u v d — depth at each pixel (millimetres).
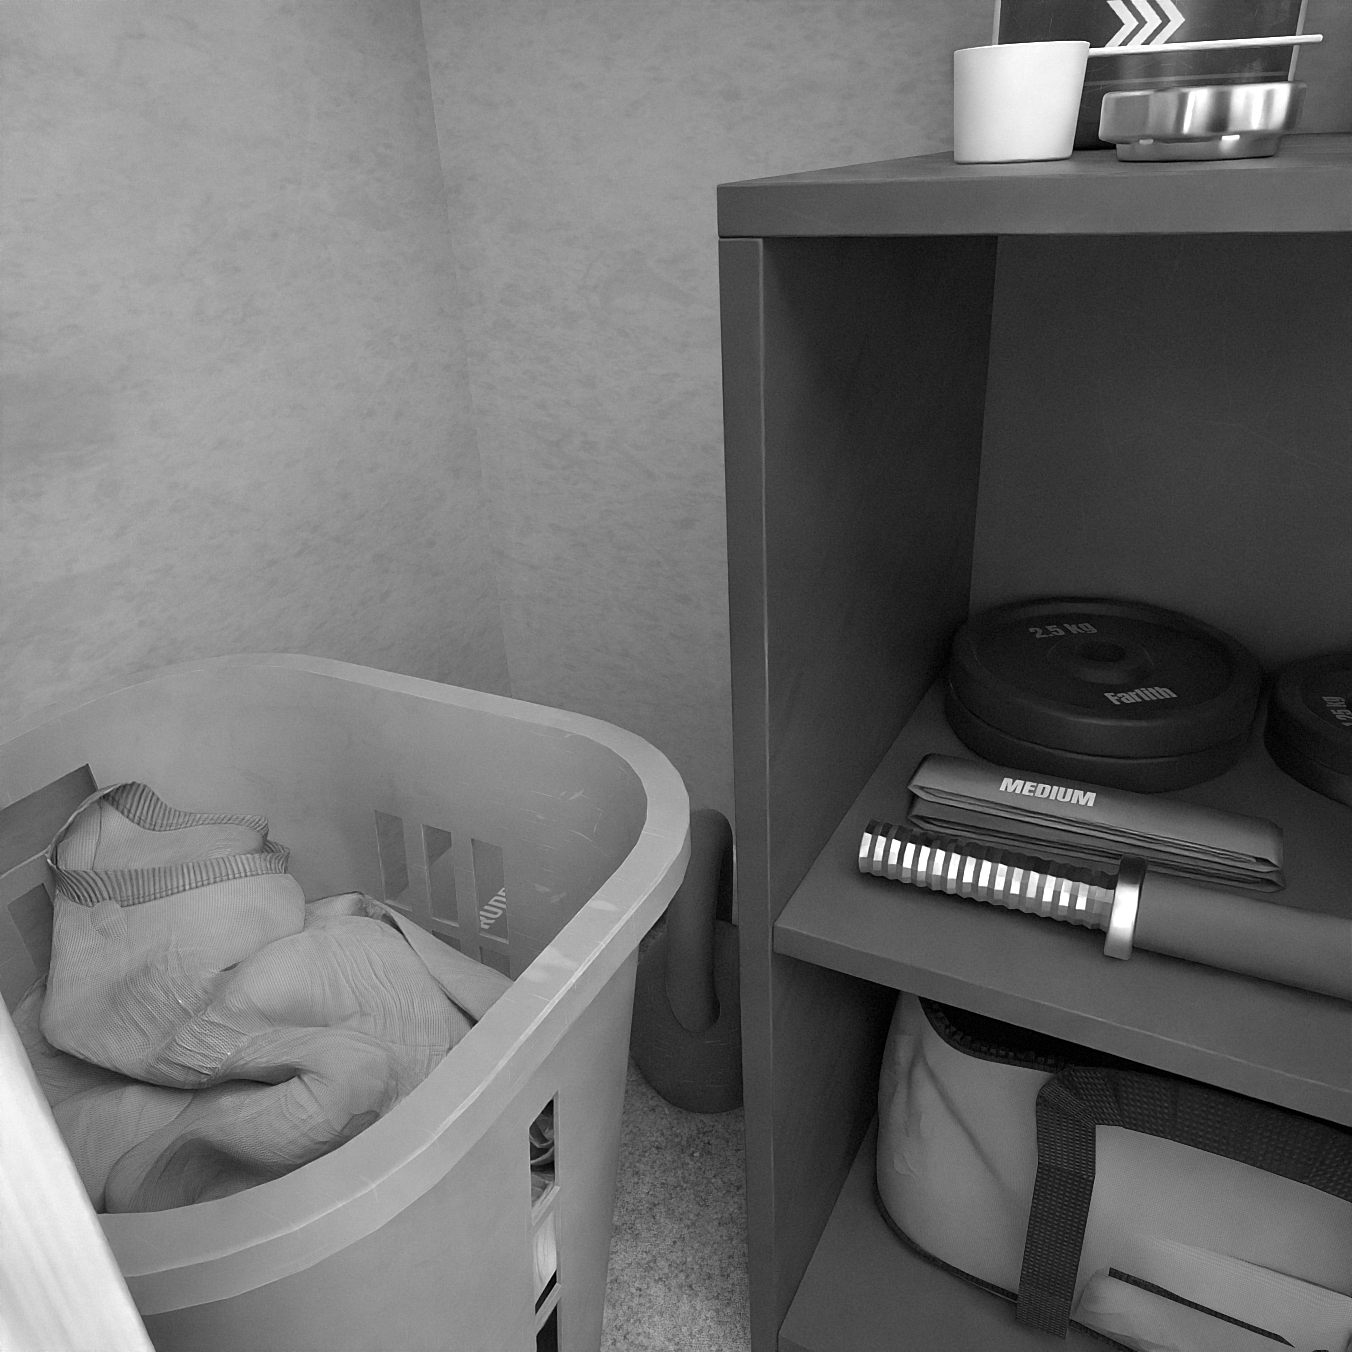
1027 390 650
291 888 572
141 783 589
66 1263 155
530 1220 434
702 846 720
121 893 546
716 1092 756
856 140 660
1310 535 611
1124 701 558
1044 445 658
